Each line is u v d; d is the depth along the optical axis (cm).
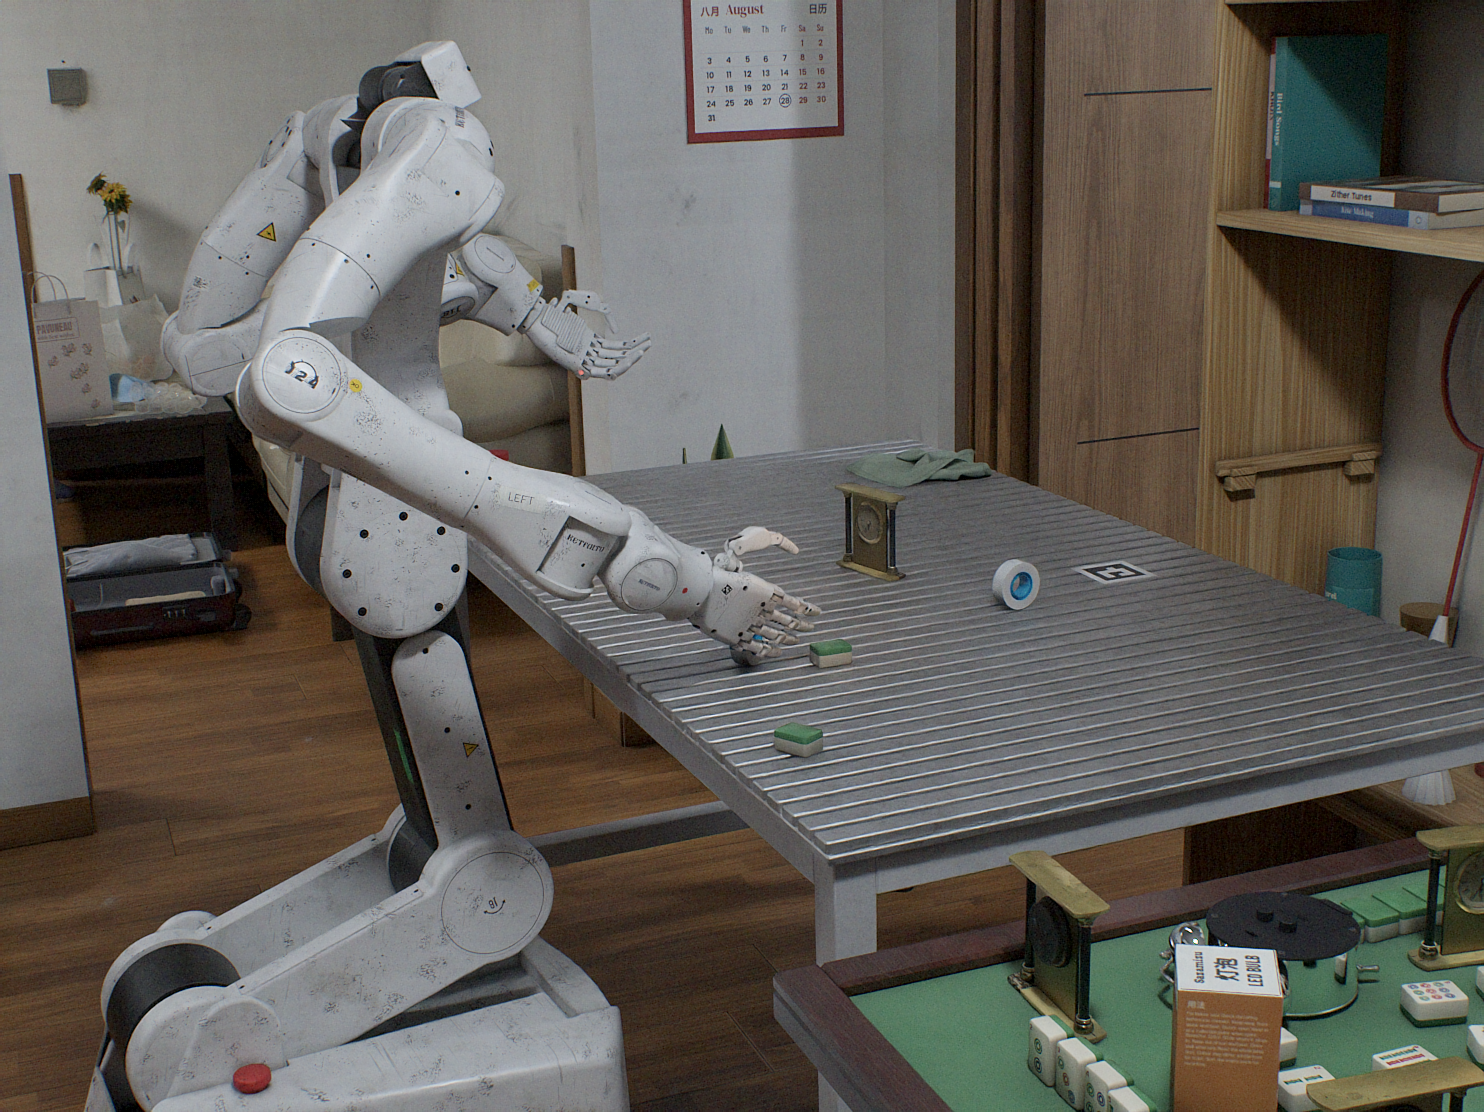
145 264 664.1
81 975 313.8
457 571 210.2
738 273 390.4
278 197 221.2
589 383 397.9
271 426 173.4
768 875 343.4
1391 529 271.1
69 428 542.6
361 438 172.9
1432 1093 111.4
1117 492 401.3
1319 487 269.0
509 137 596.8
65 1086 280.5
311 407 170.8
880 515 237.7
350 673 458.7
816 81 386.1
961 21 371.6
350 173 205.1
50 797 365.2
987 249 381.0
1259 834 280.4
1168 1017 140.9
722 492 284.7
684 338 389.6
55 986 310.4
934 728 187.7
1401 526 269.1
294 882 229.2
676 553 187.8
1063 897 137.1
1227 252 253.9
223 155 664.7
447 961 220.6
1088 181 380.7
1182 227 391.6
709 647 213.9
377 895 232.9
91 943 324.9
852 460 303.0
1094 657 206.9
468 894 219.9
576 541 180.5
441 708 216.8
